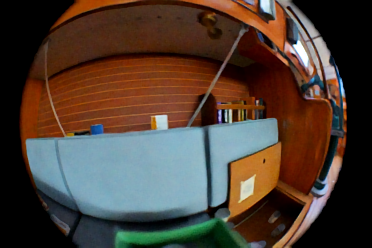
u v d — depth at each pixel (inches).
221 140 17.24
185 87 29.57
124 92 24.39
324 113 7.21
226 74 34.30
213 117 23.55
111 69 22.69
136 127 25.47
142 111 26.03
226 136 17.68
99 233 5.67
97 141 11.97
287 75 18.29
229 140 17.70
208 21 11.94
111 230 7.83
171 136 15.18
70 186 8.34
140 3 7.30
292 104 18.88
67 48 8.20
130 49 22.37
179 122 28.85
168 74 28.20
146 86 26.40
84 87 19.43
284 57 14.78
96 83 21.04
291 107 19.42
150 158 13.76
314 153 10.29
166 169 14.28
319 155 8.20
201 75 31.21
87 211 8.49
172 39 21.06
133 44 20.29
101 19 7.29
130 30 14.30
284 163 21.48
